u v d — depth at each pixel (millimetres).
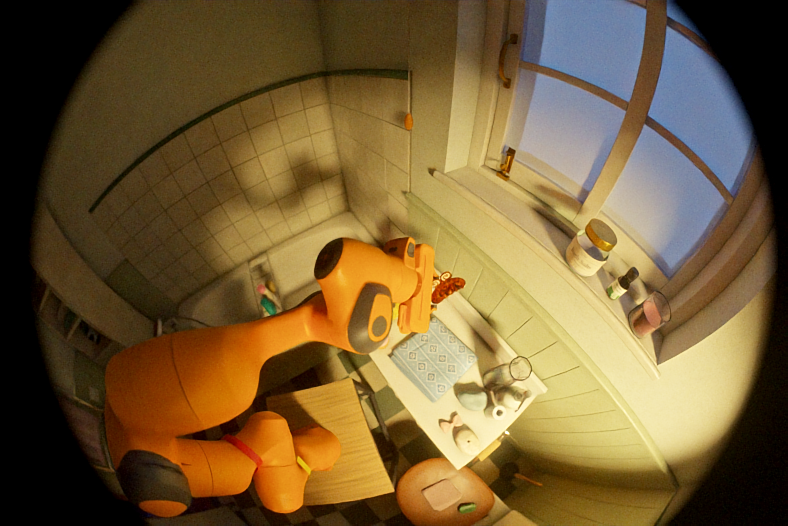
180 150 595
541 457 726
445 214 649
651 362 212
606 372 334
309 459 372
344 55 611
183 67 358
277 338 294
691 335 143
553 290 421
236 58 504
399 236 1001
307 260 1496
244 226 1097
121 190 426
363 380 1324
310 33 608
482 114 449
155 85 307
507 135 459
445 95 409
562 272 366
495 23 260
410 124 511
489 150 515
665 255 245
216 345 155
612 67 163
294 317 331
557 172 398
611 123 235
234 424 1012
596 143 285
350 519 690
